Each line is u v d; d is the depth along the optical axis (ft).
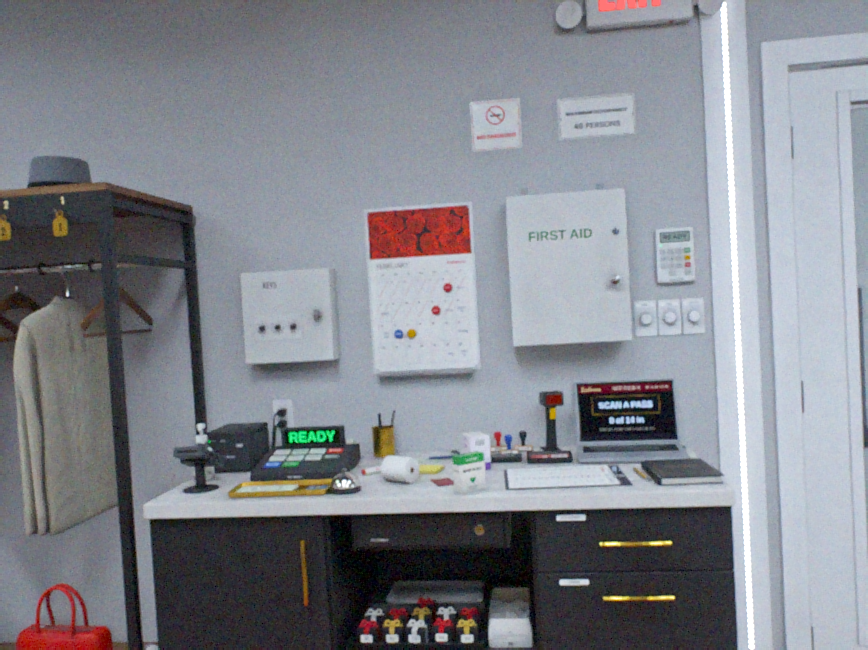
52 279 8.789
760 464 7.880
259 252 8.480
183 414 8.659
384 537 6.477
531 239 7.621
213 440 7.714
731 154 7.791
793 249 7.743
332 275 8.248
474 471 6.400
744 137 7.778
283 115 8.388
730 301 7.855
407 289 8.268
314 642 6.518
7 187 8.813
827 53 7.635
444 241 8.200
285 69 8.366
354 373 8.402
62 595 8.924
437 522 6.417
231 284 8.533
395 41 8.209
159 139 8.570
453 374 8.270
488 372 8.223
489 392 8.230
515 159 8.103
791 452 7.820
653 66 7.897
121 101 8.607
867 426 7.841
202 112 8.498
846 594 7.864
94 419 7.982
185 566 6.634
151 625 8.803
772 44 7.693
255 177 8.453
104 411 8.149
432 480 6.866
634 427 7.791
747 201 7.798
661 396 7.826
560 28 7.995
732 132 7.790
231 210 8.500
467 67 8.127
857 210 7.776
